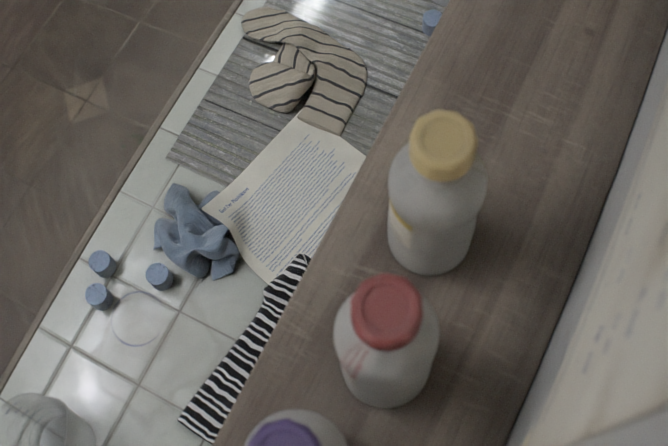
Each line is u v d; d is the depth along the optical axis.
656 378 0.199
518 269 0.533
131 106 2.100
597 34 0.598
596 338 0.327
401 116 0.581
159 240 1.018
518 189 0.554
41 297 1.915
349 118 1.067
